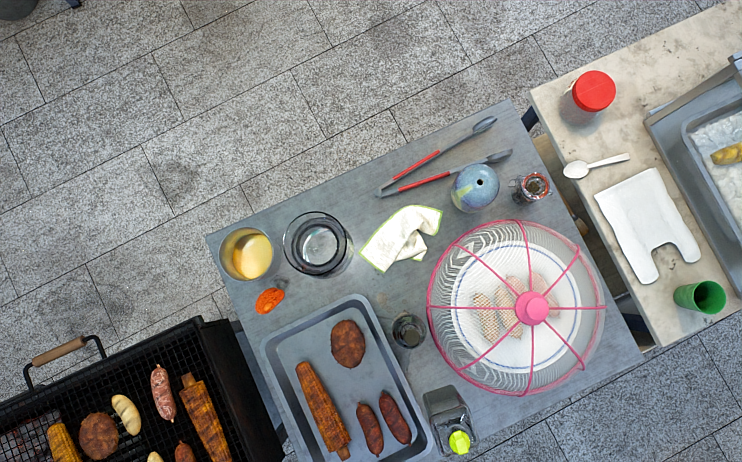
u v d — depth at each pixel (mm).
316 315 1017
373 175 1085
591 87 1022
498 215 1072
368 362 1037
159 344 1061
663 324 1061
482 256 947
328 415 983
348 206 1078
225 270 964
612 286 1645
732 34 1137
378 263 1051
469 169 938
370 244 1066
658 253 1079
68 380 1061
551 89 1125
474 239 1067
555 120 1117
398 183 1083
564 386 1029
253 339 1046
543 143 1704
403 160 1089
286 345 1043
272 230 1073
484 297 920
